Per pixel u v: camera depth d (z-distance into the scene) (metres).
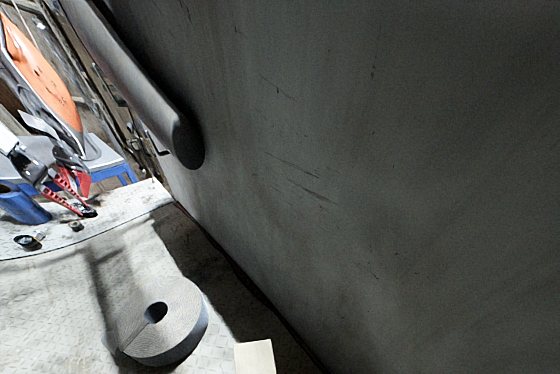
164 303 0.621
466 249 0.155
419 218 0.173
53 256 0.815
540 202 0.120
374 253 0.249
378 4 0.142
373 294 0.297
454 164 0.136
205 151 0.429
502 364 0.179
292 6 0.180
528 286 0.138
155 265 0.779
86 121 2.828
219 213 0.602
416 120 0.141
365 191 0.200
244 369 0.430
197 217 0.839
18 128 2.080
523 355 0.161
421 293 0.224
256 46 0.217
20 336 0.656
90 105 1.626
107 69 0.486
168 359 0.593
